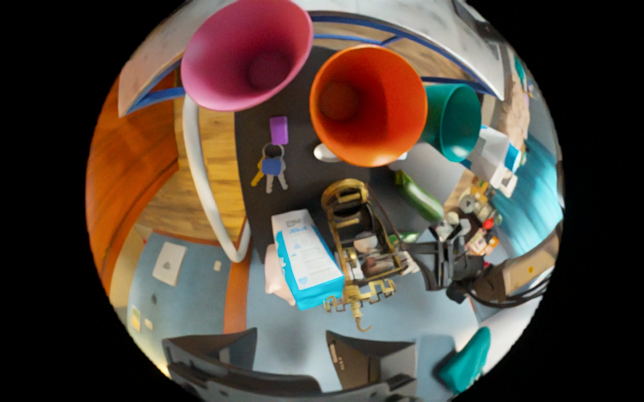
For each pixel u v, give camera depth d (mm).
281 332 237
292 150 182
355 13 69
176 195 1013
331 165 205
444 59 588
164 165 630
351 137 119
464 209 1737
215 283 1091
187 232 1343
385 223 312
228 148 909
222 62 60
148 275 664
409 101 79
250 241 417
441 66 643
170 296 693
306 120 162
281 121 151
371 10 63
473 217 1803
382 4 52
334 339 66
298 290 118
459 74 653
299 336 237
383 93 99
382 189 248
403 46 579
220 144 874
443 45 80
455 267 187
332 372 162
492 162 82
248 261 361
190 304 772
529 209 607
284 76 113
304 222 206
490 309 857
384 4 52
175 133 690
